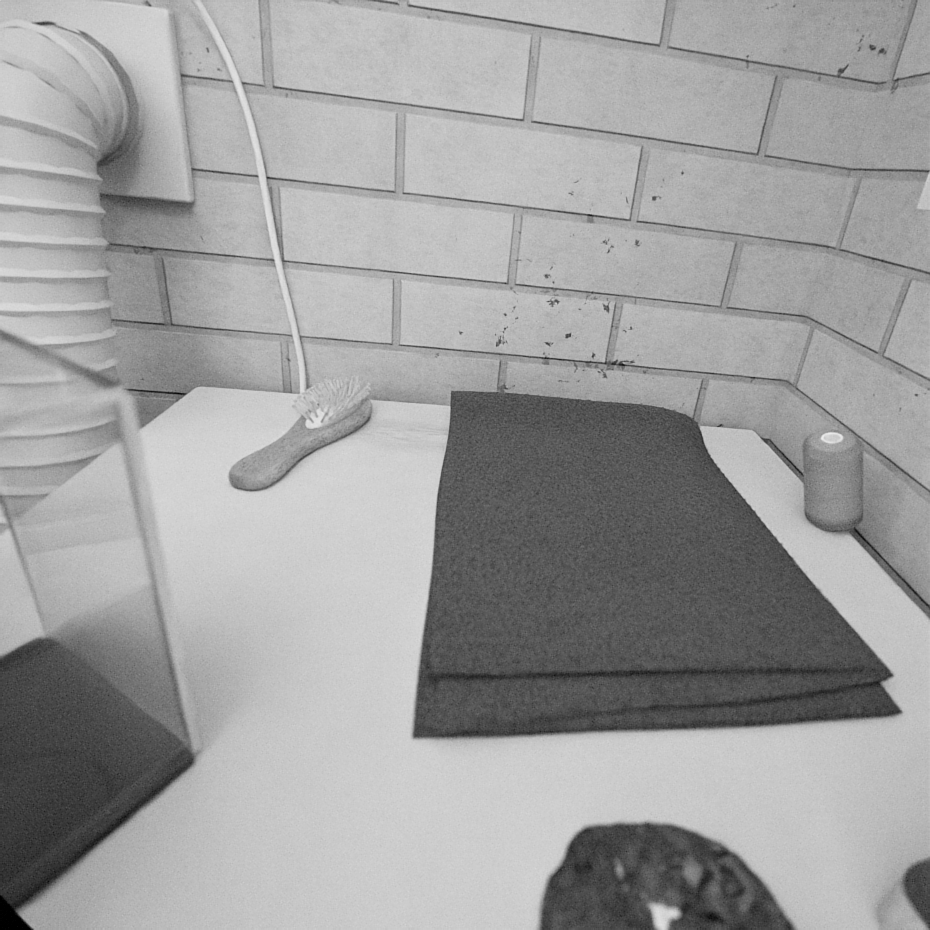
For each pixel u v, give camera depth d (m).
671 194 0.539
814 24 0.488
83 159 0.400
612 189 0.533
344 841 0.208
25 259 0.381
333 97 0.483
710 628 0.303
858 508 0.436
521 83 0.490
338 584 0.330
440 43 0.473
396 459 0.472
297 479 0.426
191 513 0.373
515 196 0.529
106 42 0.443
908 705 0.298
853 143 0.532
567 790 0.236
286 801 0.218
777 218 0.556
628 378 0.615
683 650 0.286
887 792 0.251
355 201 0.519
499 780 0.236
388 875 0.200
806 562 0.407
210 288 0.541
